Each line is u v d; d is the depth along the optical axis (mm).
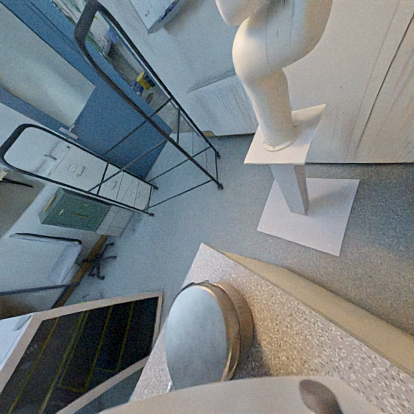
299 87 734
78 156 1775
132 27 1332
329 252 988
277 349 272
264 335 287
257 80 379
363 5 518
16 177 1972
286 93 419
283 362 264
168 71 1508
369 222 959
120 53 4320
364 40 565
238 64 363
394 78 621
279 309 287
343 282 924
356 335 258
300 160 494
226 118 1546
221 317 239
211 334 239
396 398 213
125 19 1311
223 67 1236
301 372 251
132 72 4750
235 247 1350
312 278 997
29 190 2050
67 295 2594
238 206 1488
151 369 386
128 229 2470
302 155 497
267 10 307
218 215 1583
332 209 1060
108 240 2682
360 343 232
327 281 957
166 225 1991
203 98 1444
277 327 280
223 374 216
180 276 1567
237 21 300
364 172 1061
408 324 795
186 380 238
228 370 218
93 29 4189
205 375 227
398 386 214
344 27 556
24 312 2357
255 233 1296
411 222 889
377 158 934
